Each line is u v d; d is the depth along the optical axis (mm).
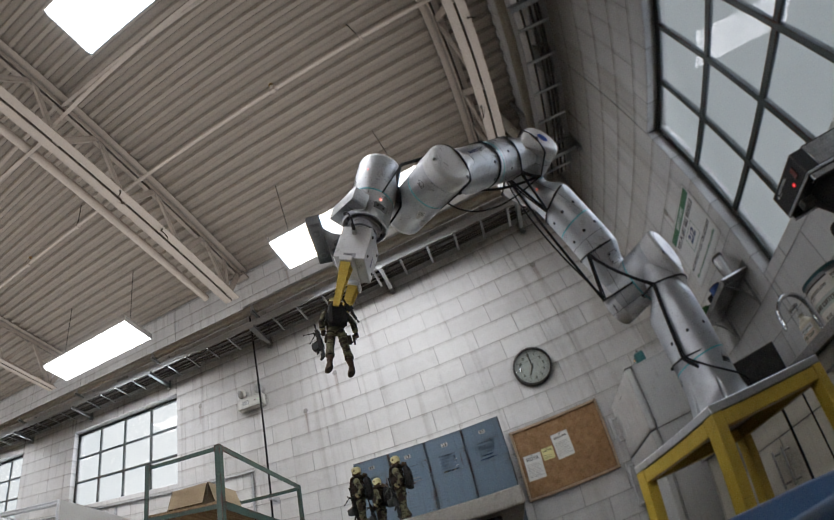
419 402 3772
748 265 1141
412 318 4177
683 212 1653
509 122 3663
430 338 3955
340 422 4239
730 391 416
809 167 413
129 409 6420
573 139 2842
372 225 847
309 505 4051
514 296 3500
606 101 2039
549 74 2437
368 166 894
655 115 1614
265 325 5400
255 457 4712
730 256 1288
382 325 4383
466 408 3439
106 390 6332
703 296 1687
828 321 430
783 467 699
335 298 799
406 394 3894
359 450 3972
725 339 1517
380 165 880
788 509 114
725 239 1295
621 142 2099
